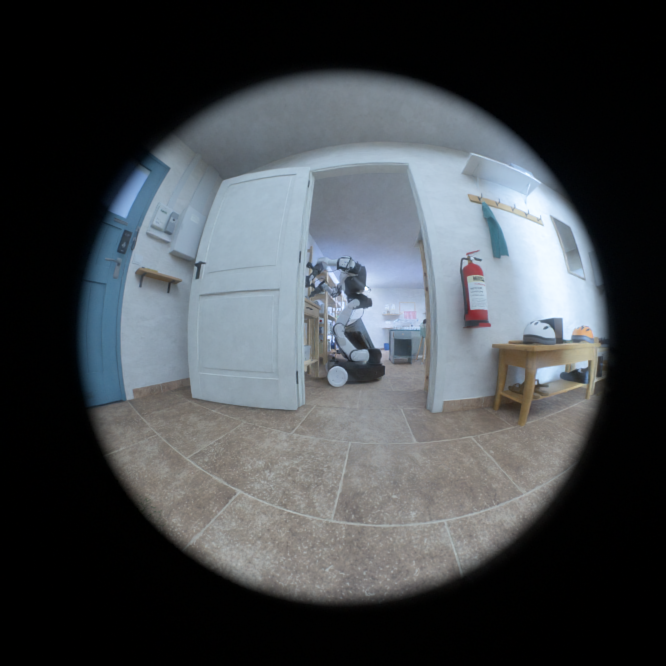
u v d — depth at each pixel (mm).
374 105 563
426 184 908
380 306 6446
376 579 110
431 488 355
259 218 974
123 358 563
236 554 128
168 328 990
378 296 6458
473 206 845
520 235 766
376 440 682
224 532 173
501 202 782
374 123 755
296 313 1070
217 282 944
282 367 987
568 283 647
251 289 969
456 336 899
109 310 443
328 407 1083
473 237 861
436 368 913
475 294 735
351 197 1874
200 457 413
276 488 375
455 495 299
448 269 904
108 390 407
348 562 157
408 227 2483
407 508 299
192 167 735
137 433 351
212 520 193
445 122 567
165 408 667
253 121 607
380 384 1643
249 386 966
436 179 890
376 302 6472
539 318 756
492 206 801
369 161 971
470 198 830
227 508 249
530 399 502
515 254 790
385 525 255
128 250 507
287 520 264
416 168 904
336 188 1699
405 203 1893
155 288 825
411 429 751
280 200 986
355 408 1068
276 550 169
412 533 215
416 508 292
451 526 202
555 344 484
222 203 944
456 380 896
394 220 2339
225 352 959
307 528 247
